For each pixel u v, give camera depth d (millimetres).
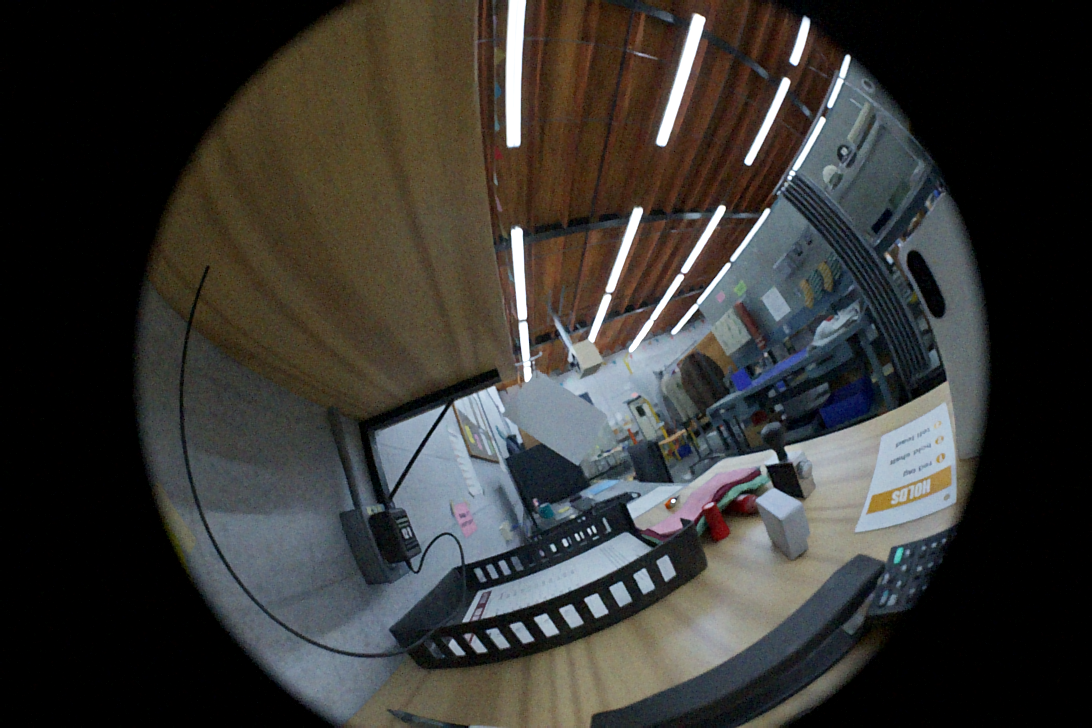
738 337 2457
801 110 2068
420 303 223
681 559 183
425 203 141
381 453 399
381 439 421
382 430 440
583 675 96
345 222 117
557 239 4694
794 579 91
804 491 172
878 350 984
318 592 105
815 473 195
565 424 429
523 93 1949
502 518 1145
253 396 139
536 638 145
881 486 83
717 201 4970
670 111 2179
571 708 60
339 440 264
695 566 181
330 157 73
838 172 637
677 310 10777
